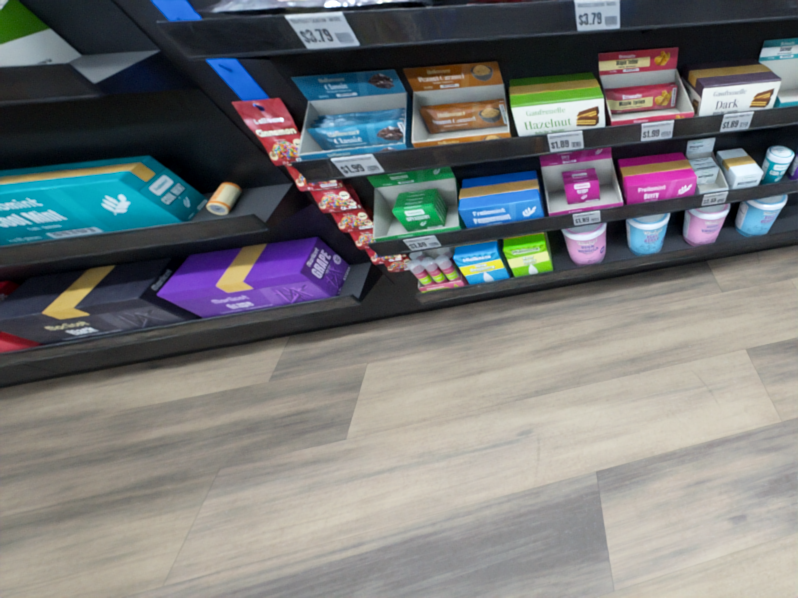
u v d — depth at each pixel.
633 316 1.082
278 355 0.992
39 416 0.880
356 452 0.825
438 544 0.712
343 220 0.675
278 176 0.602
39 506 0.754
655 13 0.436
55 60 0.403
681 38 0.575
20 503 0.758
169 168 0.553
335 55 0.487
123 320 0.641
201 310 0.666
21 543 0.712
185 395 0.916
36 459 0.815
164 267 0.657
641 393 0.920
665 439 0.845
